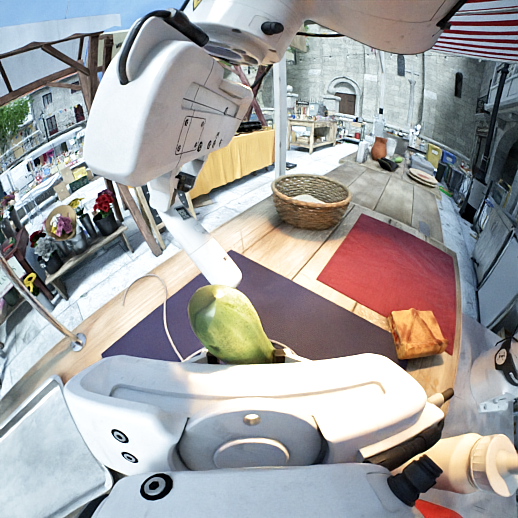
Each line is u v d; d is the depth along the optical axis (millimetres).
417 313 271
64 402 206
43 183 3452
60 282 1533
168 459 51
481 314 941
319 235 498
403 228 512
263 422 60
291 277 402
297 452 60
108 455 50
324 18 60
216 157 2354
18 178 6185
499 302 700
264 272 410
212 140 152
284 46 83
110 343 307
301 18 62
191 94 80
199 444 60
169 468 51
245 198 2613
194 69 62
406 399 62
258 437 60
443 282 346
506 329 552
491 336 265
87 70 718
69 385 61
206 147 147
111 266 1797
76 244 1432
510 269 625
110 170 70
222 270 188
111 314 354
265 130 2846
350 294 357
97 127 58
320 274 400
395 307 323
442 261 396
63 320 1319
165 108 64
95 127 58
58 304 1448
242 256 449
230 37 71
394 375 86
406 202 649
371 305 334
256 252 463
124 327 332
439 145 4339
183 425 62
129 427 51
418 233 492
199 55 56
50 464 100
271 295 367
